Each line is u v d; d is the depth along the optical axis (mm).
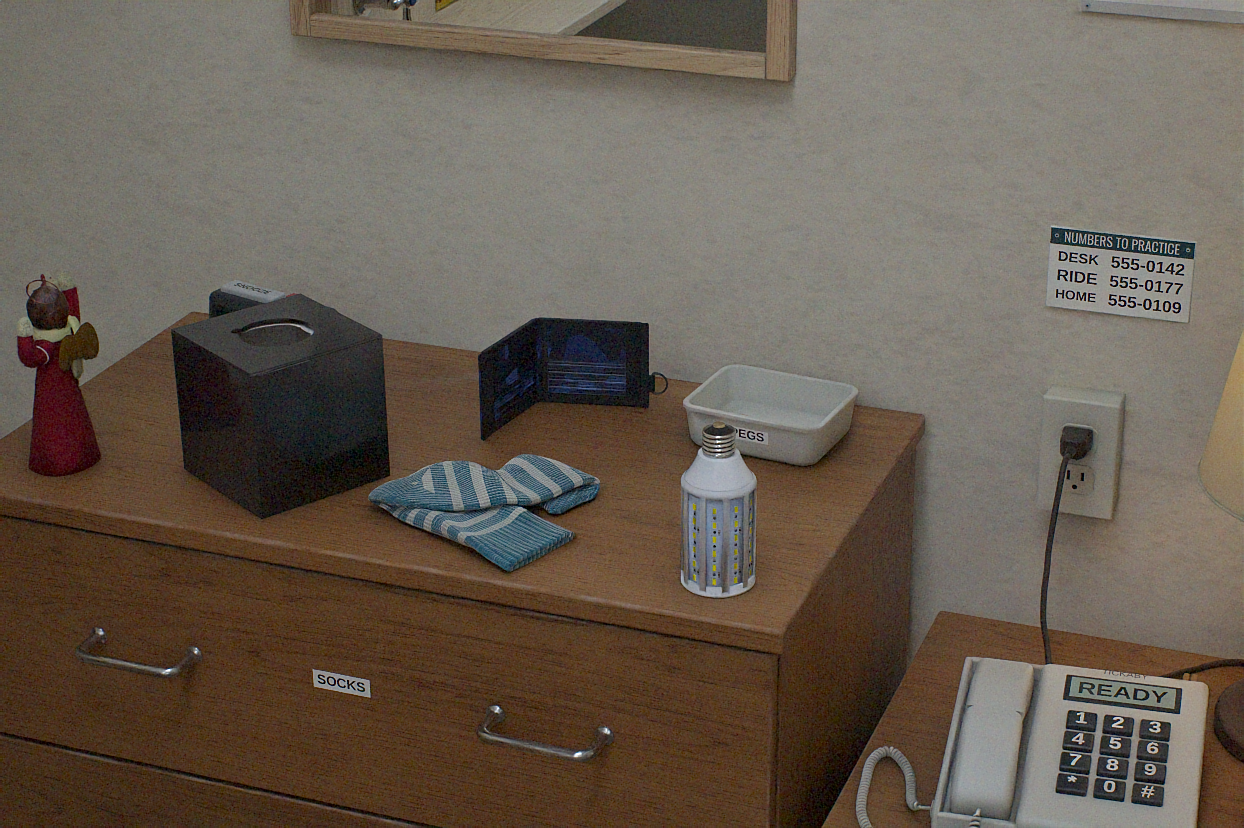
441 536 1944
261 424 1945
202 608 2002
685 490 1820
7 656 2108
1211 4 1944
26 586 2067
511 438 2121
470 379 2246
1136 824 1799
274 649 1990
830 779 2040
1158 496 2136
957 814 1828
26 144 2448
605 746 1902
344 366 1981
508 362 2125
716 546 1825
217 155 2367
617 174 2211
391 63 2254
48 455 2054
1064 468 2046
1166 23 1969
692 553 1838
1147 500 2141
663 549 1918
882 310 2165
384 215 2322
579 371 2176
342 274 2367
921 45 2054
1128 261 2057
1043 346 2121
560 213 2249
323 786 2030
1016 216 2083
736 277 2207
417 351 2312
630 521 1966
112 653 2060
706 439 1809
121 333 2498
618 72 2170
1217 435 1872
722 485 1807
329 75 2284
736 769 1863
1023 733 1915
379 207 2321
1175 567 2157
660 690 1861
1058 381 2129
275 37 2290
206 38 2319
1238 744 1945
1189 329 2065
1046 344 2119
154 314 2472
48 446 2053
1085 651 2118
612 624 1848
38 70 2407
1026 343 2126
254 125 2337
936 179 2097
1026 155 2058
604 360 2167
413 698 1956
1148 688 1922
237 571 1972
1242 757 1943
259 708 2022
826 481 2032
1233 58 1960
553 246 2266
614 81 2175
